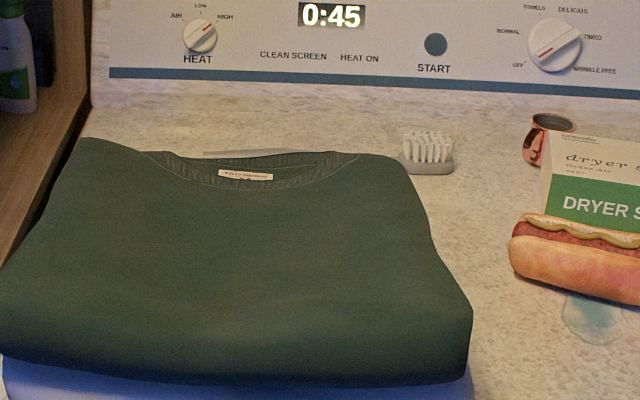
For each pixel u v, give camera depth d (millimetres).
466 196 856
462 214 823
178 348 443
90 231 530
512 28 1006
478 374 617
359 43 995
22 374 458
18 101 1017
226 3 978
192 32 970
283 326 457
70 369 462
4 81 1008
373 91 1005
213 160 736
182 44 980
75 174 611
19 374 458
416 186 867
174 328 451
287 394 477
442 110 1017
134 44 976
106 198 583
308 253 568
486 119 1026
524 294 711
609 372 626
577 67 1018
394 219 605
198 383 451
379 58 999
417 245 564
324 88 1001
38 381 456
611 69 1021
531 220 716
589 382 615
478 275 732
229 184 673
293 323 459
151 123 961
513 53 1010
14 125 998
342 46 994
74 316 442
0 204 835
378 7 991
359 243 576
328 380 456
